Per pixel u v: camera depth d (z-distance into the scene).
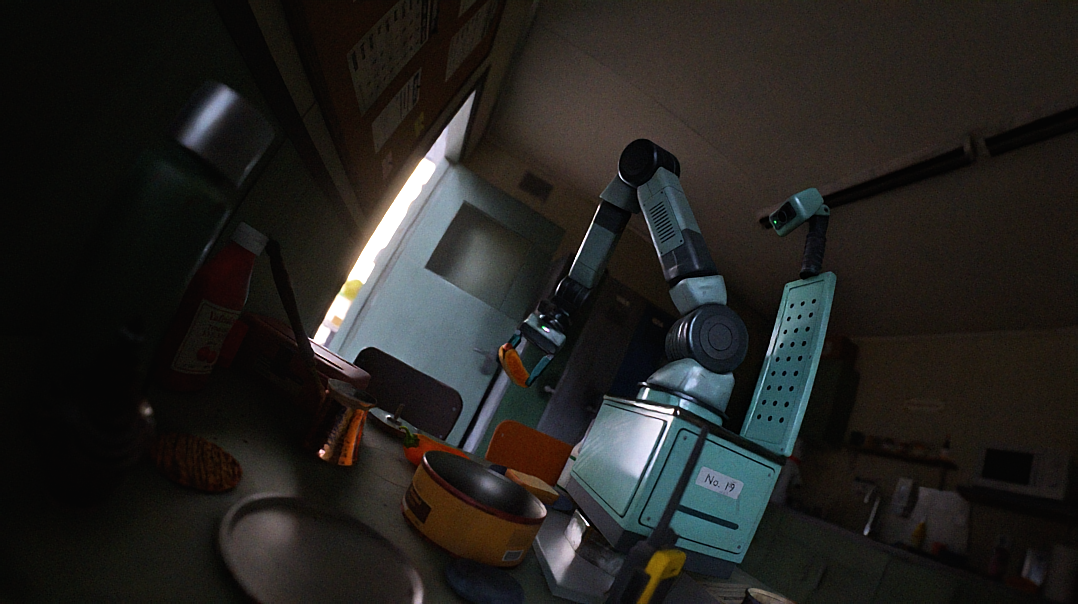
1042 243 0.990
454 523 0.353
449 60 0.999
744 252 2.556
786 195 1.854
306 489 0.318
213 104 0.188
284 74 0.423
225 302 0.348
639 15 1.346
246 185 0.483
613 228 0.792
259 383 0.511
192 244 0.199
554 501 0.701
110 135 0.218
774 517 2.109
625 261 2.970
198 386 0.346
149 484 0.178
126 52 0.191
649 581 0.264
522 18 1.511
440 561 0.322
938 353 1.975
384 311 2.148
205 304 0.325
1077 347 1.089
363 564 0.246
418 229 2.253
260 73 0.371
